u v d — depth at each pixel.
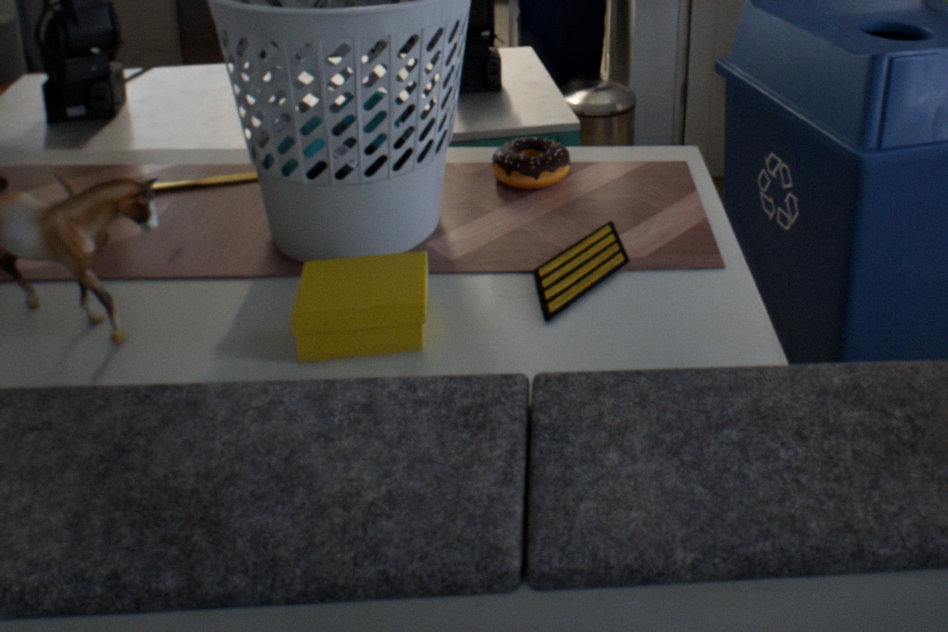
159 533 0.499
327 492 0.532
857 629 0.535
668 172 1.128
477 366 0.740
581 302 0.839
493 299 0.839
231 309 0.809
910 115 1.338
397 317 0.741
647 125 2.704
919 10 1.746
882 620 0.535
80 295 0.777
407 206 0.894
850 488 0.547
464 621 0.506
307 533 0.502
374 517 0.514
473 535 0.504
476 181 1.084
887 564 0.508
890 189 1.363
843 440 0.589
